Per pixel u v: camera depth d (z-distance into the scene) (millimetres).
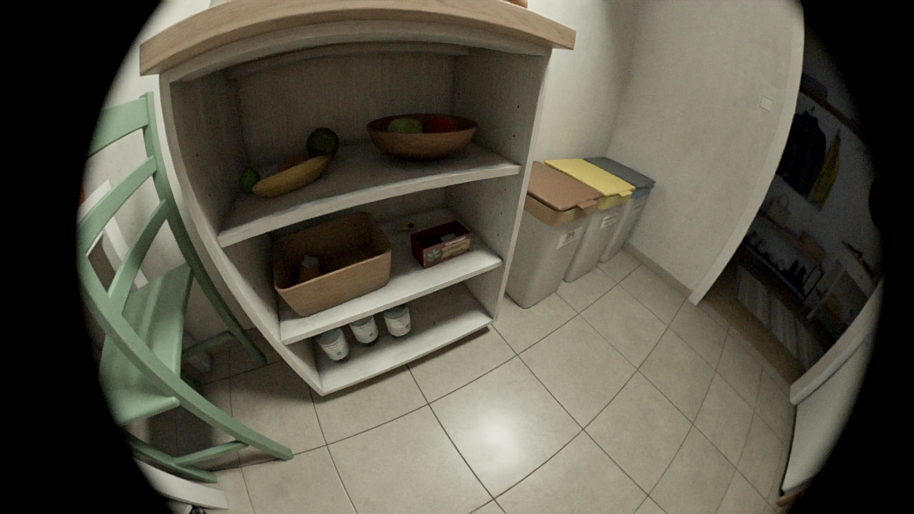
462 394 682
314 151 410
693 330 910
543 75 386
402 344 702
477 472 499
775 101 427
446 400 662
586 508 404
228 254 267
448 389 690
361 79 480
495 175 485
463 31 272
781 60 301
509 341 850
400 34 247
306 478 385
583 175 908
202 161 200
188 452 237
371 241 629
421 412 622
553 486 467
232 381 518
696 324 939
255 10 97
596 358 808
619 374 754
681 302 1057
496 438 582
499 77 471
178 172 149
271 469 362
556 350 831
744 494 248
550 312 968
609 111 1096
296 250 527
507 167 491
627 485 441
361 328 612
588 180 870
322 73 417
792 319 922
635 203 1033
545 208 696
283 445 435
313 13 137
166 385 128
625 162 1220
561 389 713
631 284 1139
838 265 675
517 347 833
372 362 639
